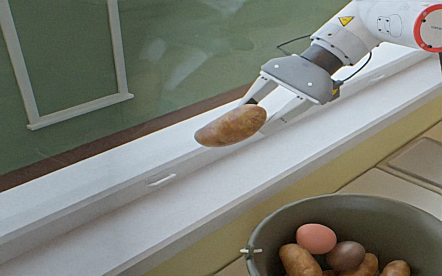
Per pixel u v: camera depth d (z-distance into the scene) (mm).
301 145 1027
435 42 766
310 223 954
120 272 718
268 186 920
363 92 1248
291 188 1111
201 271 1003
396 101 1244
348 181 1361
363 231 1008
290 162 977
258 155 976
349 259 924
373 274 980
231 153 965
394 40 790
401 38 769
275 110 1034
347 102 1196
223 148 938
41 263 699
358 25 814
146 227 784
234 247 1056
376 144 1369
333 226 987
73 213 737
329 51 817
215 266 1038
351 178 1366
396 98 1256
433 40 763
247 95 821
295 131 1062
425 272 973
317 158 1015
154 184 821
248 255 795
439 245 937
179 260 916
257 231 850
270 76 837
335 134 1081
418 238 973
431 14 740
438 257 938
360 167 1373
